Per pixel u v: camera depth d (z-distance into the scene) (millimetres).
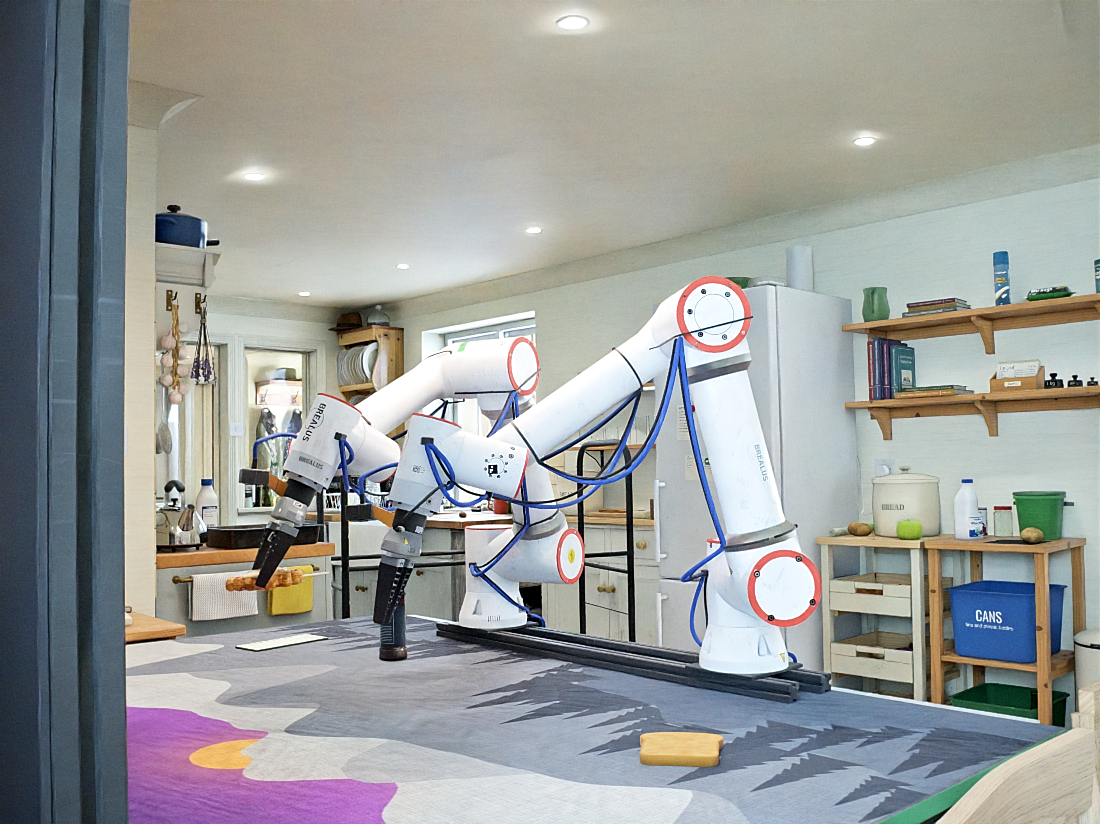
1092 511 3579
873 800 1097
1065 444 3655
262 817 1080
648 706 1563
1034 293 3610
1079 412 3620
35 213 527
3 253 580
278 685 1756
